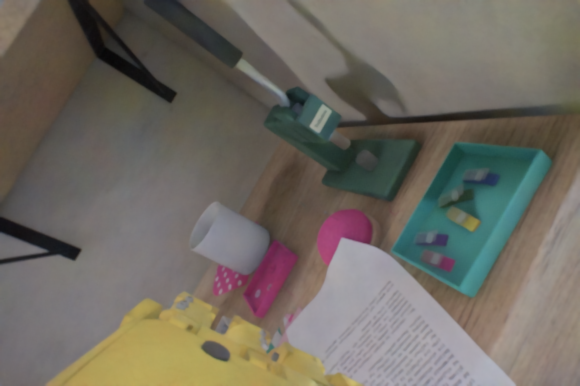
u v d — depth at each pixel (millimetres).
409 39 306
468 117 372
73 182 616
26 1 304
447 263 271
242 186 735
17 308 608
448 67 313
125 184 649
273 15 385
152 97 647
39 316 623
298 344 369
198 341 66
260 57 512
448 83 335
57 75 466
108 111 623
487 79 301
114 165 638
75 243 630
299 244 473
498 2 227
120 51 618
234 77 664
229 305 552
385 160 386
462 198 289
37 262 611
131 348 52
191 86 671
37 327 624
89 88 607
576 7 204
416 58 325
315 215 477
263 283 495
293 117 344
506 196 261
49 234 612
